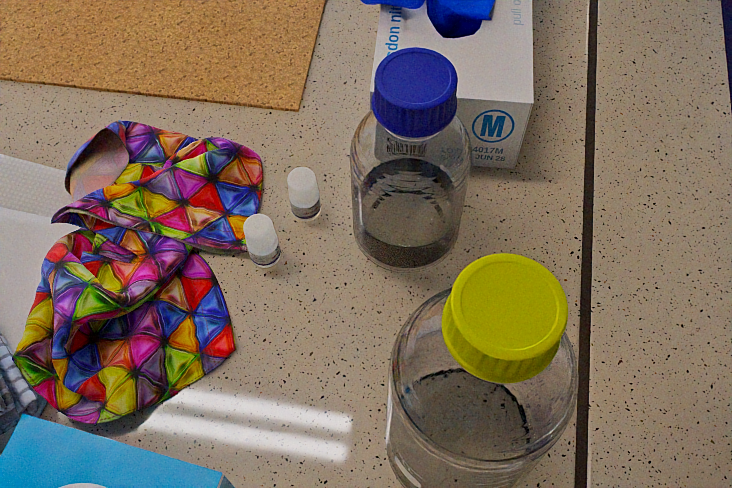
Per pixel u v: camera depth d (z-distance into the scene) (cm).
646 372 53.2
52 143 63.9
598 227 59.3
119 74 67.4
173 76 67.2
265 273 57.4
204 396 52.5
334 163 62.7
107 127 60.8
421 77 43.7
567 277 57.1
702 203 60.4
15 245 58.7
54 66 67.9
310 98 66.3
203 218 58.8
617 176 61.8
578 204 60.4
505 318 30.6
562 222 59.6
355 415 51.8
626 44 69.3
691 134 64.0
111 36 69.8
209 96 66.0
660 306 55.8
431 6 60.2
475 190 61.2
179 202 59.4
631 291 56.4
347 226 59.5
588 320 55.3
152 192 58.9
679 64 68.0
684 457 50.1
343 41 69.8
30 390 50.5
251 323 55.3
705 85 66.7
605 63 68.2
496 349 29.9
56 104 66.1
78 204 56.5
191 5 71.8
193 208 59.2
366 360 53.8
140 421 51.6
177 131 64.5
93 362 53.1
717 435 50.9
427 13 60.5
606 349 54.1
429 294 56.4
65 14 71.3
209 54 68.5
